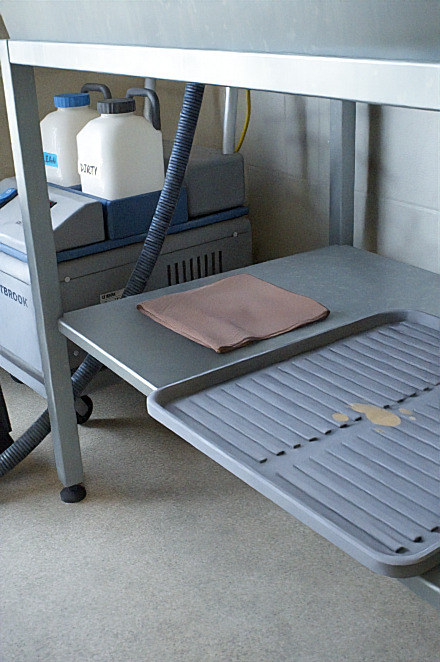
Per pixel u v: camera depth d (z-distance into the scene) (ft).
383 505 2.412
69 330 3.876
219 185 5.185
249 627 3.447
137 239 4.880
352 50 1.804
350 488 2.501
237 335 3.617
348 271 4.461
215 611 3.546
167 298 4.042
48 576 3.807
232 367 3.259
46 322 3.955
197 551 3.937
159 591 3.681
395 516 2.359
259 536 4.026
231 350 3.543
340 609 3.525
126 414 5.262
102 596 3.665
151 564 3.860
